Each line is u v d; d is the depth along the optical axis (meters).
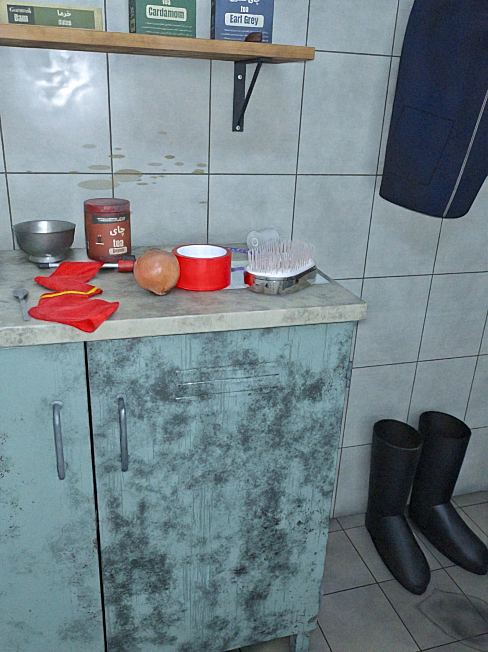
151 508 0.961
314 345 0.933
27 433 0.843
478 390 1.656
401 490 1.488
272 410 0.958
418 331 1.510
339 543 1.585
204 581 1.059
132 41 0.890
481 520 1.698
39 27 0.847
